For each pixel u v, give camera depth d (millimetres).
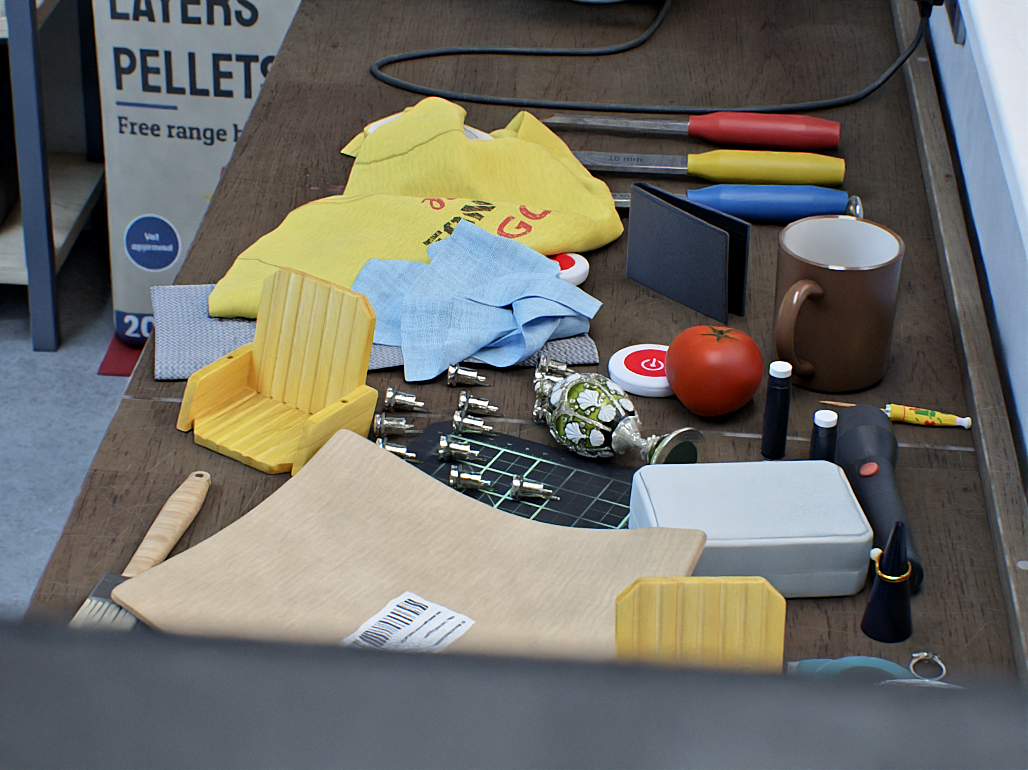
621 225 1761
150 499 1439
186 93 3246
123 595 1315
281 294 1520
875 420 1469
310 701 224
